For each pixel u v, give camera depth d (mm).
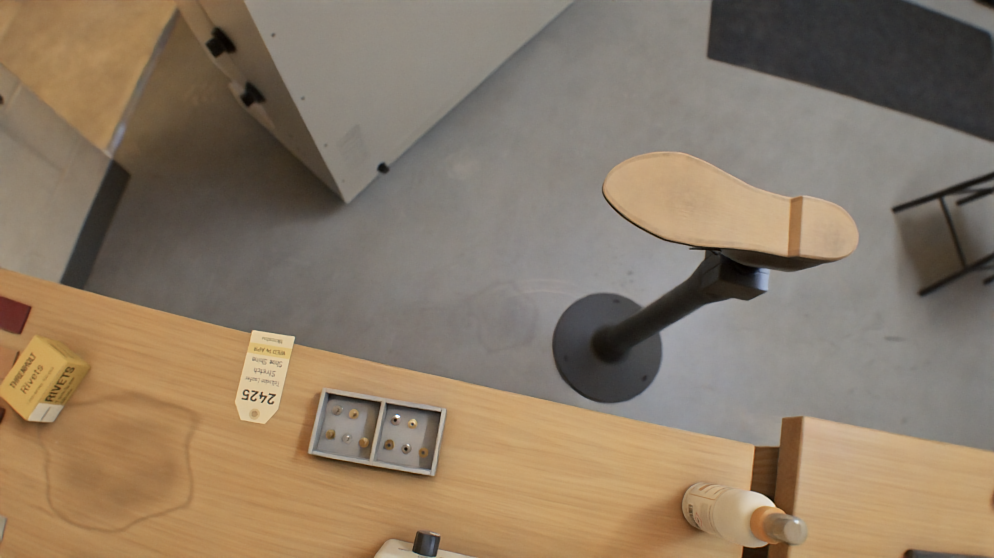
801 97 1760
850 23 1864
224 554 503
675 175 608
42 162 1216
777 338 1527
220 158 1584
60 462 514
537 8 1534
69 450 518
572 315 1493
